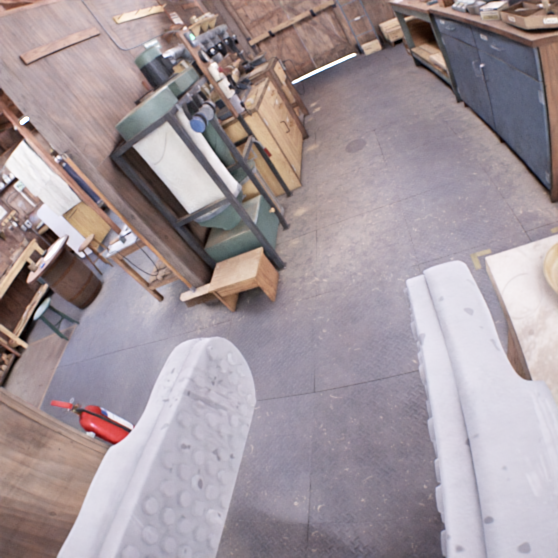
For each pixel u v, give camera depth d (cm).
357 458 126.4
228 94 218.2
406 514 102.3
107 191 177.7
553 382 37.5
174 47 256.5
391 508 106.5
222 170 200.0
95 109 175.4
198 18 320.9
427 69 333.3
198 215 202.9
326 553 105.8
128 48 215.7
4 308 449.0
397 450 120.3
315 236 234.4
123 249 243.4
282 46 522.7
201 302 234.1
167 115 156.2
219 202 194.7
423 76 324.8
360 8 451.6
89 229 502.9
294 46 521.0
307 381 163.5
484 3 130.6
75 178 410.9
